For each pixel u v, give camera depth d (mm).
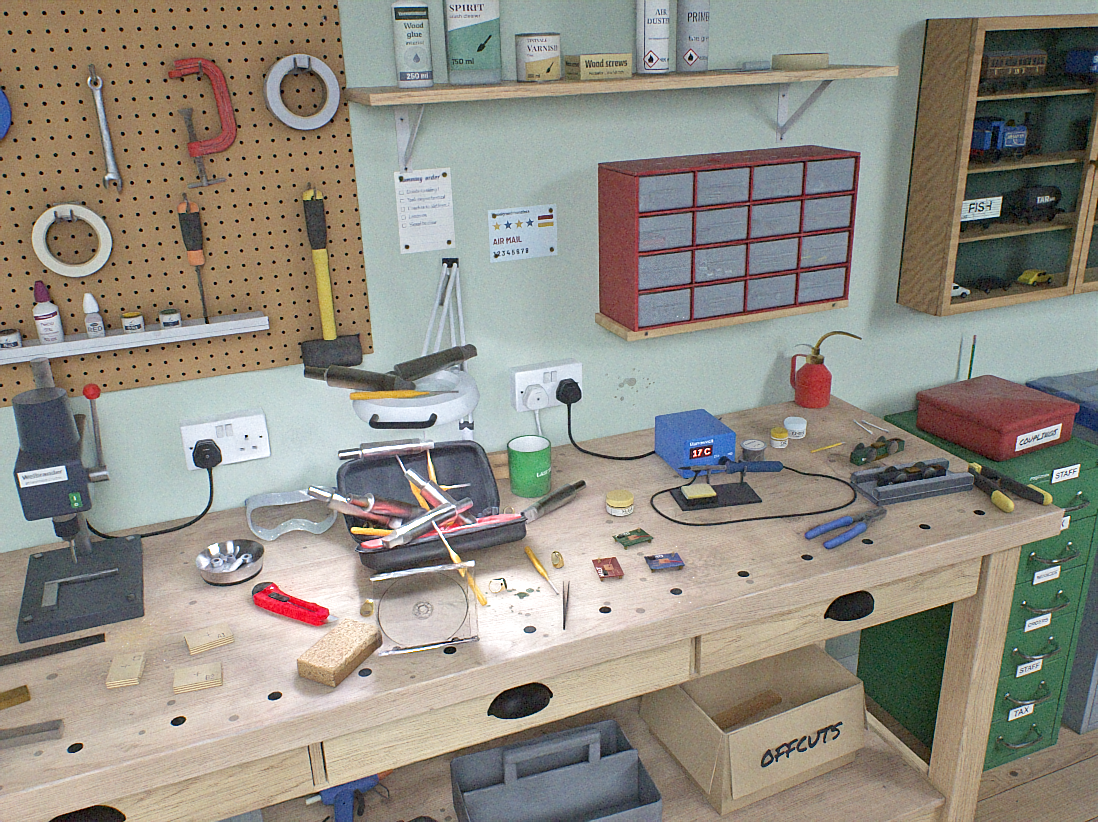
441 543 1475
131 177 1551
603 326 1950
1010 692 2274
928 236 2143
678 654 1522
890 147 2121
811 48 1964
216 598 1495
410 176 1740
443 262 1720
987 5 2093
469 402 1357
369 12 1623
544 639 1369
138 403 1693
